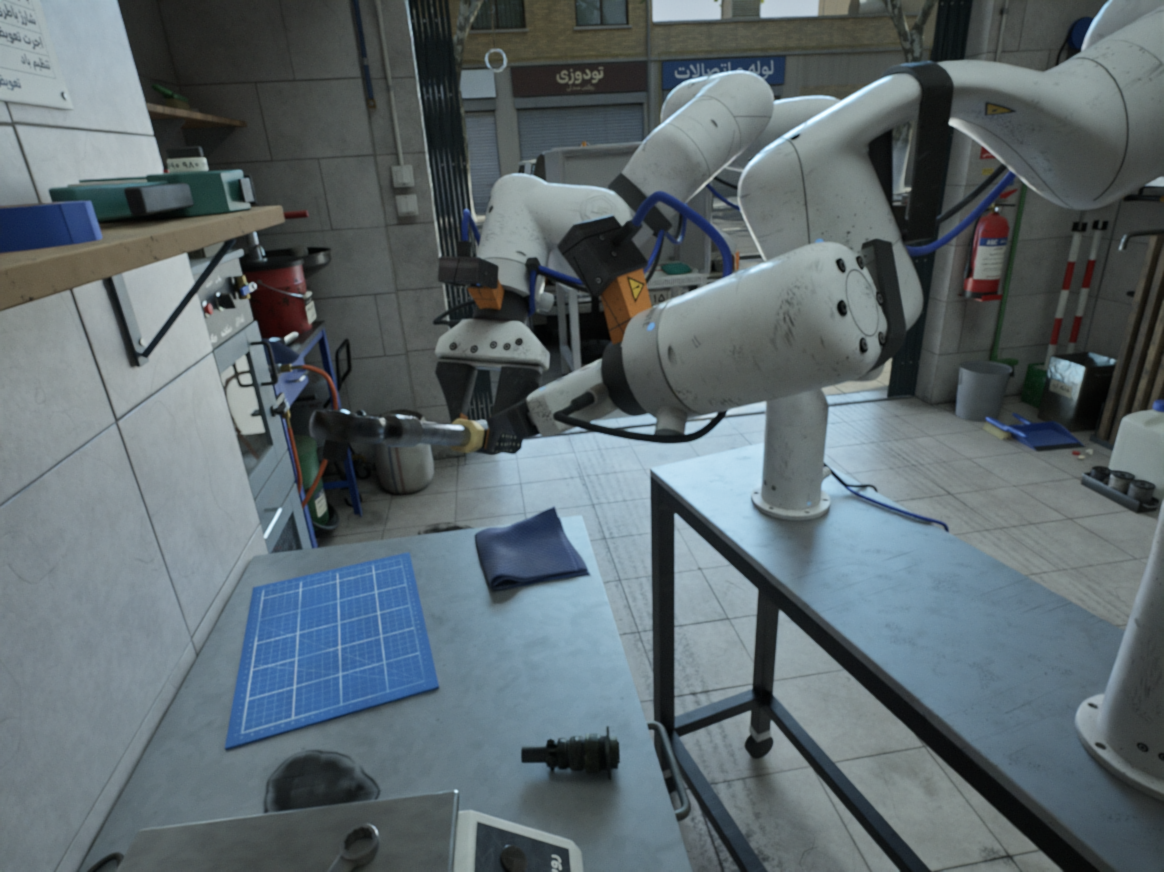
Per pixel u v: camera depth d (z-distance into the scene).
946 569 0.906
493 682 0.749
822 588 0.882
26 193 0.604
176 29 2.528
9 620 0.529
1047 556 2.338
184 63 2.571
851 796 1.297
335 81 2.669
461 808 0.605
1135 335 2.918
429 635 0.830
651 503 1.270
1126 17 0.410
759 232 0.391
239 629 0.861
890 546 0.964
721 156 0.757
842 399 3.872
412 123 2.810
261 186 2.769
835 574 0.909
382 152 2.834
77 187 0.528
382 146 2.825
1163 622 0.556
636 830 0.576
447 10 2.801
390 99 2.745
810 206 0.363
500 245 0.669
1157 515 2.545
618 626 2.116
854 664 0.790
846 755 1.625
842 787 1.316
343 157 2.774
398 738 0.683
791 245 0.378
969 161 3.235
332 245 2.895
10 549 0.538
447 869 0.453
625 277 0.414
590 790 0.614
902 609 0.834
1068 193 0.383
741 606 2.175
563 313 4.396
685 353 0.369
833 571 0.915
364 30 2.662
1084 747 0.634
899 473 2.978
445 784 0.629
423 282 3.059
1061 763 0.619
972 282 3.348
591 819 0.588
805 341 0.322
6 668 0.521
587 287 0.417
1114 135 0.344
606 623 0.833
